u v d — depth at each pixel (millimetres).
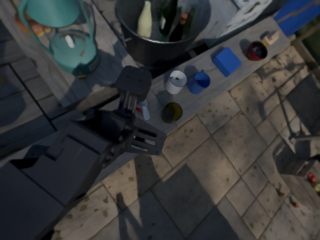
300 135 2057
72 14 300
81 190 134
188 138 1567
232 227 1488
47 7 271
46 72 428
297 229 1700
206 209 1454
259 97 1994
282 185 1780
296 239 1668
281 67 2273
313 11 862
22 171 121
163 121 626
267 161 1796
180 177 1450
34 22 420
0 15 427
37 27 423
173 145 1503
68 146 129
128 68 223
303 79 2353
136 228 1247
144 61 803
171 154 1477
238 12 772
